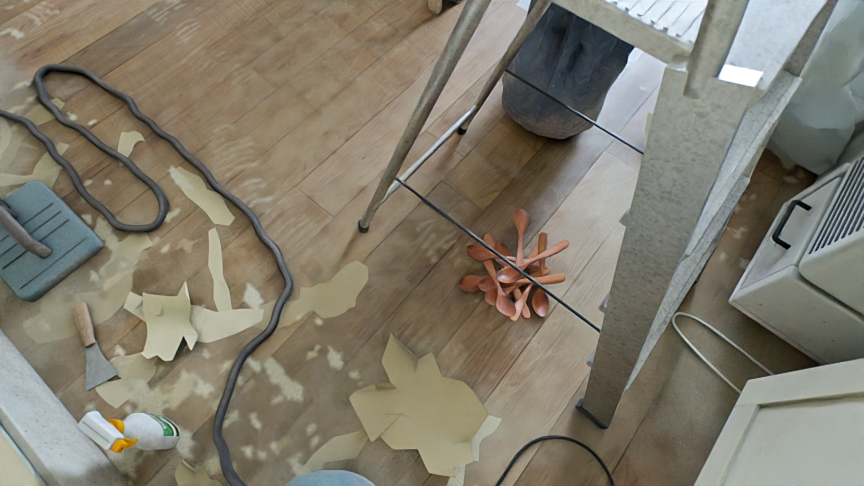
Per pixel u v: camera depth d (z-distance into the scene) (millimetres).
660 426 953
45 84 1314
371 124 1272
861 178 844
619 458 926
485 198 1177
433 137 1256
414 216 1151
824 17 525
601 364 747
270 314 1039
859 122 1155
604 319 644
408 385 969
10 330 1014
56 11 1438
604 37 933
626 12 352
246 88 1318
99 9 1445
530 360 1006
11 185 1171
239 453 919
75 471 797
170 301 1035
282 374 984
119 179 1184
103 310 1037
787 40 340
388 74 1350
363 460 917
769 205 1183
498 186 1193
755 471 712
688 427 953
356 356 1003
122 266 1082
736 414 849
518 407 965
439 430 934
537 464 919
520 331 1032
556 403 969
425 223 1144
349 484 788
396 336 1023
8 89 1303
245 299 1053
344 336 1021
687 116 355
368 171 1207
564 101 1069
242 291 1062
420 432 932
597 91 1069
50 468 754
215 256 1097
